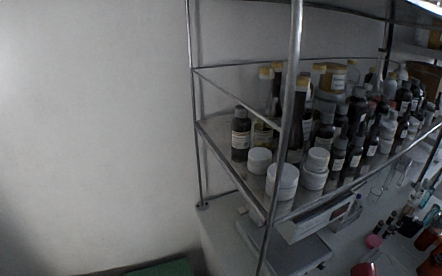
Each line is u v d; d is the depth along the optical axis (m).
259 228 0.660
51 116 0.516
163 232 0.870
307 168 0.372
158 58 0.571
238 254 0.632
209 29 0.589
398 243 0.569
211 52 0.622
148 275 0.832
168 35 0.555
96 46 0.495
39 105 0.490
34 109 0.487
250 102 0.752
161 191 0.770
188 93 0.650
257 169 0.412
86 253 0.764
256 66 0.699
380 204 0.754
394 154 0.450
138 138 0.649
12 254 0.621
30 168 0.541
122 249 0.827
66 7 0.423
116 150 0.636
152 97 0.612
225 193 0.905
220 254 0.635
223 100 0.707
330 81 0.558
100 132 0.593
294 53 0.198
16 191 0.544
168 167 0.737
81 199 0.656
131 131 0.630
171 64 0.592
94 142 0.598
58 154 0.565
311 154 0.357
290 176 0.343
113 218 0.740
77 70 0.500
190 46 0.548
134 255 0.871
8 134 0.475
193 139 0.727
